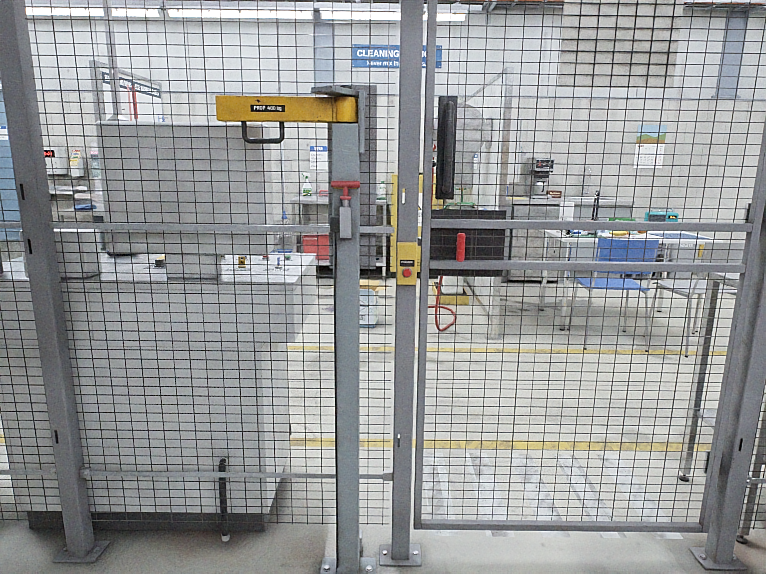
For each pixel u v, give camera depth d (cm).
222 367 165.9
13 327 171.9
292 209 574.9
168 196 163.5
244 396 167.6
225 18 584.7
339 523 165.2
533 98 603.7
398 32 587.8
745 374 163.5
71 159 611.3
